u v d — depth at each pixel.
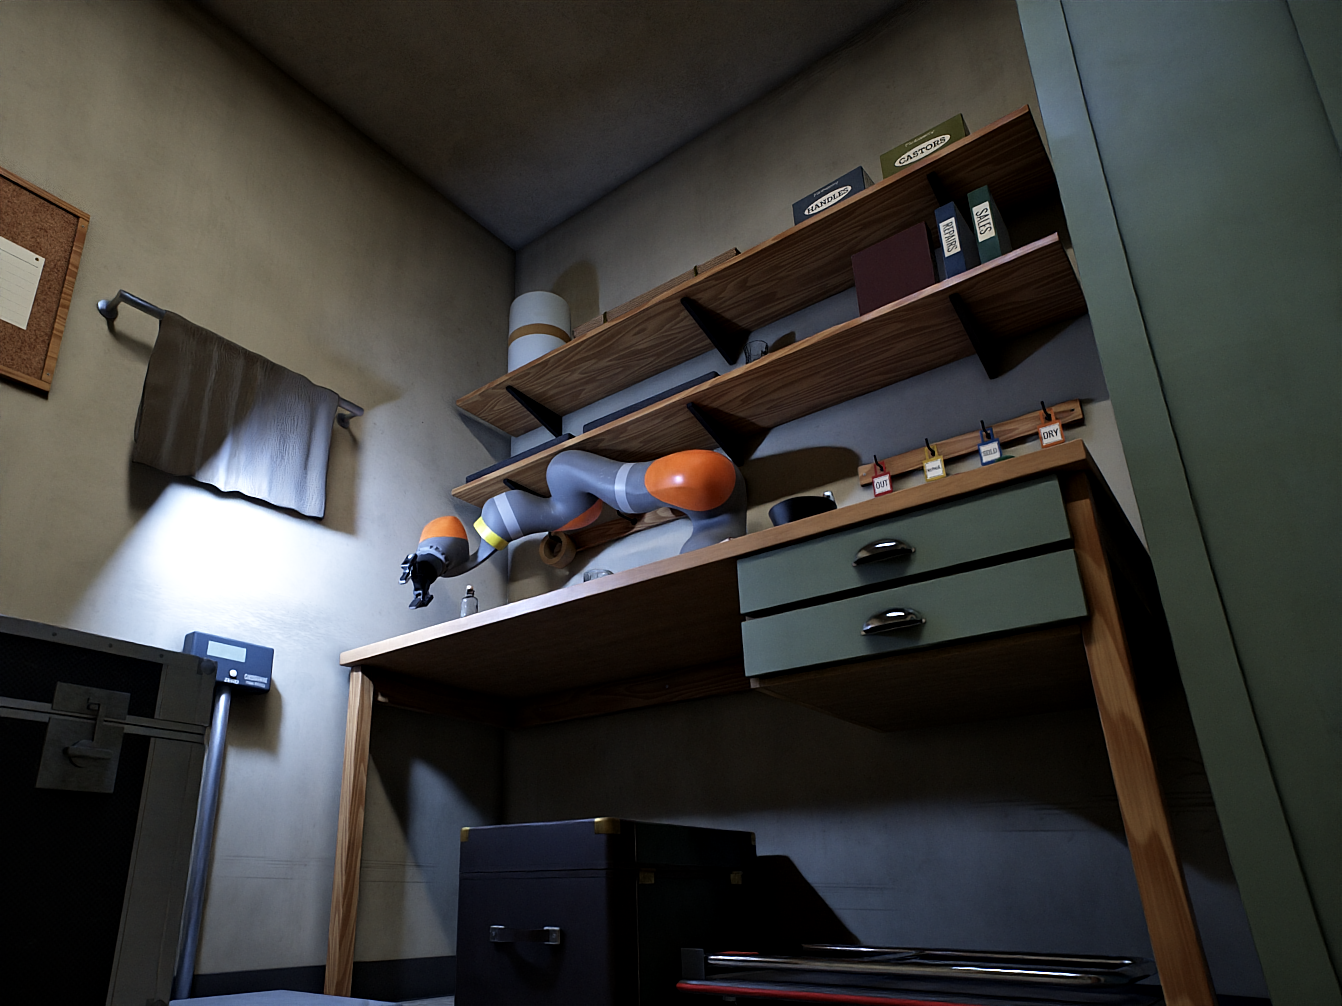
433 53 2.506
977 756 1.750
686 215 2.720
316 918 2.026
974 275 1.725
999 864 1.674
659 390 2.598
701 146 2.759
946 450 1.945
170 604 1.924
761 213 2.517
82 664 1.202
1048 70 1.445
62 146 1.975
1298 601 1.056
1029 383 1.879
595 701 2.402
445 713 2.386
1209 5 1.316
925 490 1.307
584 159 2.868
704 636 1.972
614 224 2.939
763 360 2.015
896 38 2.363
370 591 2.371
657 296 2.304
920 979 1.420
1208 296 1.207
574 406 2.789
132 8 2.206
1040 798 1.657
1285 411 1.115
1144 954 1.496
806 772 1.980
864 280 1.956
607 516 2.602
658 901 1.602
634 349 2.498
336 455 2.386
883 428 2.080
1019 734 1.710
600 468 2.261
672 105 2.673
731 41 2.475
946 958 1.547
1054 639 1.174
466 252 3.042
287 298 2.376
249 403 2.084
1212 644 1.092
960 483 1.275
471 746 2.531
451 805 2.421
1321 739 1.011
